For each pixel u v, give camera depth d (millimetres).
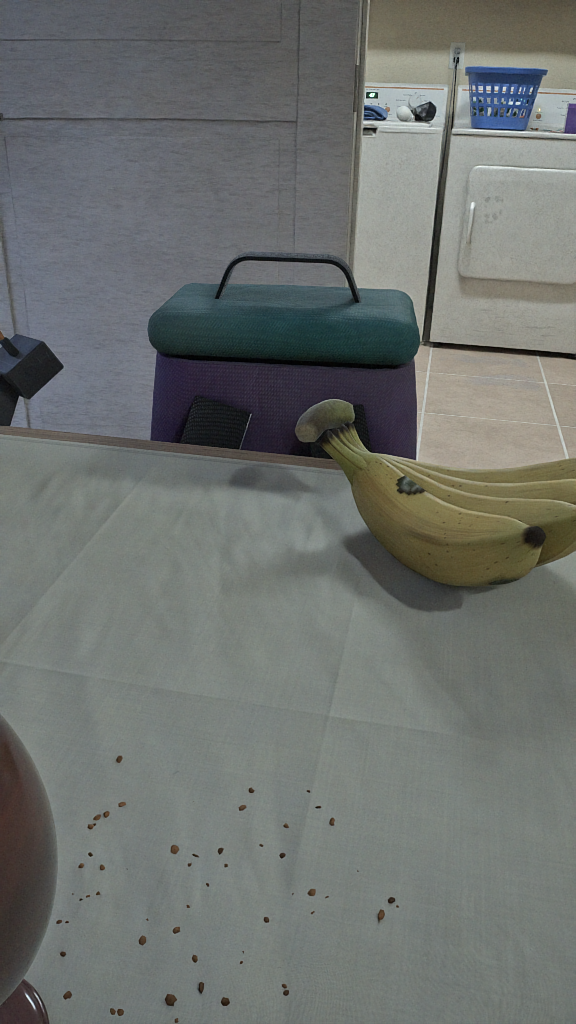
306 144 1575
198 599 406
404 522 418
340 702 339
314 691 345
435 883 260
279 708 335
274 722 327
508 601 410
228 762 307
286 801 290
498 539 356
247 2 1457
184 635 379
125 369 1824
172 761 306
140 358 1810
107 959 233
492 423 2660
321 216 1643
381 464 458
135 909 249
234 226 1661
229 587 417
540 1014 221
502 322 3338
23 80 1529
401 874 263
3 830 150
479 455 2416
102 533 465
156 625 385
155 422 652
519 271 3196
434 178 3104
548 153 2992
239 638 378
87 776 298
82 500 502
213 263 1700
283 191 1627
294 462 564
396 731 324
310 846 272
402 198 3165
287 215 1651
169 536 463
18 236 1682
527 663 365
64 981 227
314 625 388
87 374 1833
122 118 1562
